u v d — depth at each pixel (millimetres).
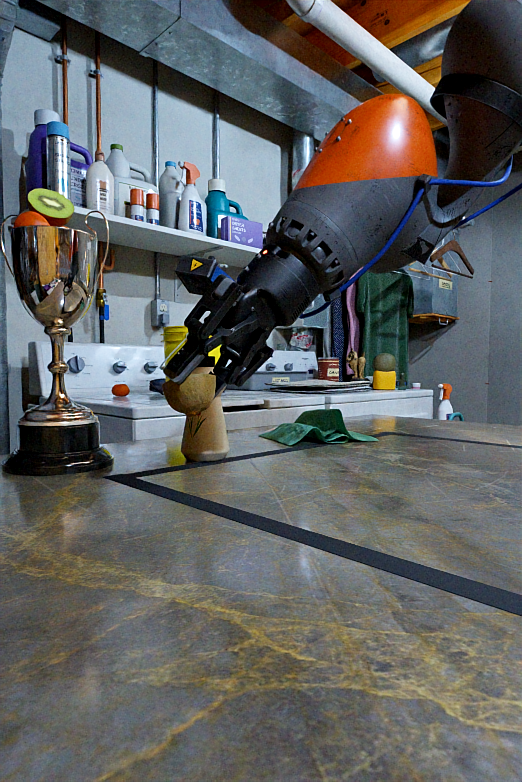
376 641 254
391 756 179
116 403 1246
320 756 179
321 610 286
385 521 452
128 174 1730
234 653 243
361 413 1733
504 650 246
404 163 481
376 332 2499
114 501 516
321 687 217
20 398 1681
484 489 572
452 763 176
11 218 1592
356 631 263
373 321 2489
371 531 424
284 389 1839
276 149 2461
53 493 548
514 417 2924
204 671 228
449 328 3184
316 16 1728
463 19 479
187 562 356
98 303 1820
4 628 265
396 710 203
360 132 482
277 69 1908
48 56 1695
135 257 1954
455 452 822
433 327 3260
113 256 1850
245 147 2321
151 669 230
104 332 1879
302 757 178
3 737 187
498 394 2984
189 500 520
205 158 2166
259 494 547
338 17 1777
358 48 1905
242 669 230
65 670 229
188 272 532
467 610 287
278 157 2473
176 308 2097
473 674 227
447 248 2264
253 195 2369
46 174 1522
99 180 1550
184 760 177
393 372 2029
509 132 492
